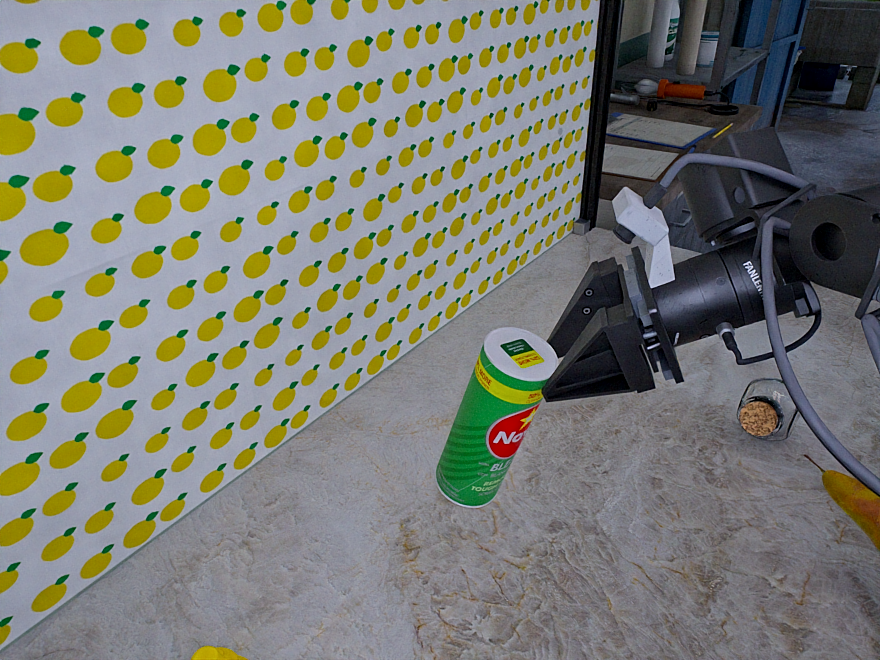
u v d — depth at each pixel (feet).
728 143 1.489
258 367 2.608
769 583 2.233
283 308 2.617
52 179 1.767
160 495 2.409
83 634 2.134
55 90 1.704
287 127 2.351
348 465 2.764
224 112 2.125
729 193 1.517
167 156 2.014
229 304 2.390
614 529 2.444
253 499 2.615
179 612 2.194
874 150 14.297
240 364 2.525
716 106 6.503
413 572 2.305
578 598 2.202
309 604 2.208
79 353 1.983
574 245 4.535
